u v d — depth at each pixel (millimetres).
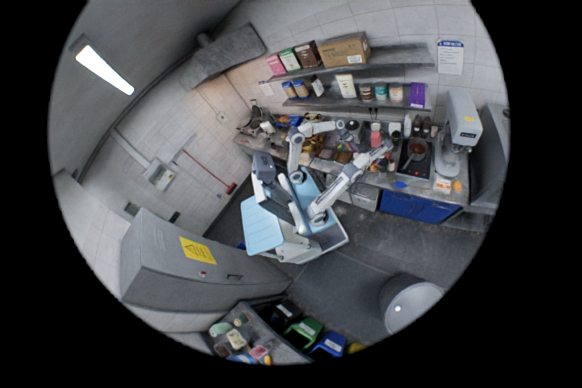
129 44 493
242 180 2980
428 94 735
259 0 1067
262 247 856
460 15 270
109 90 652
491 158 310
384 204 1213
